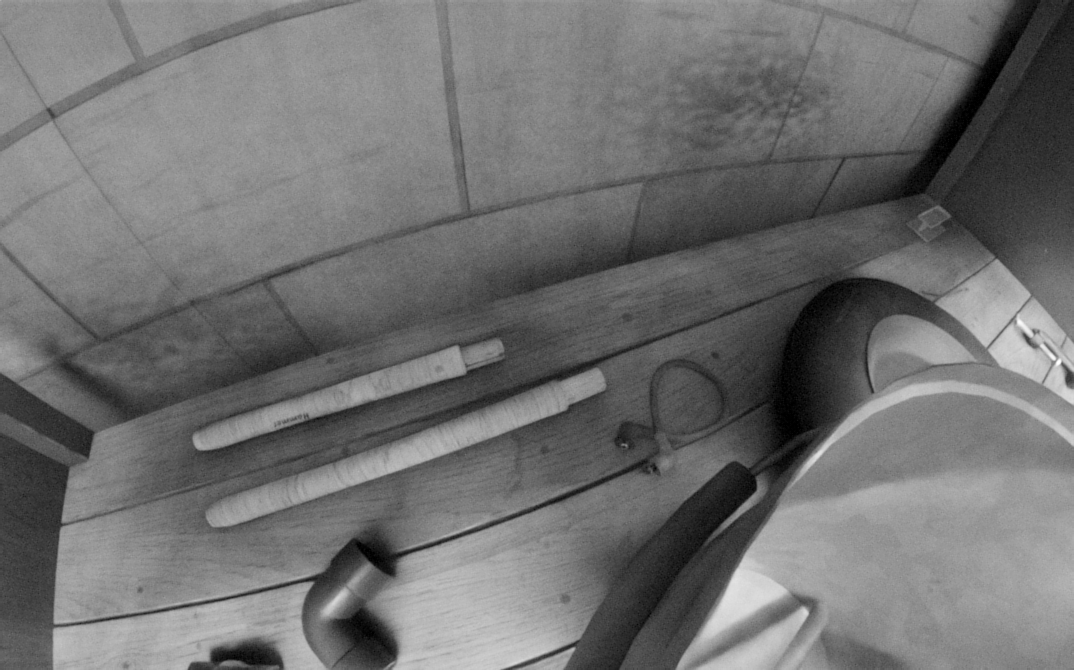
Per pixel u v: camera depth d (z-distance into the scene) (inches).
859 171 26.36
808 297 19.36
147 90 8.20
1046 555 4.07
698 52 14.63
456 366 15.60
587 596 11.62
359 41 10.31
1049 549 4.02
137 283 12.70
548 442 14.83
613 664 3.95
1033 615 4.08
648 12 12.61
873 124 22.23
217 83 9.24
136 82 7.83
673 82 15.62
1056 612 3.62
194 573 11.07
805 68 16.81
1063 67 13.12
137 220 10.96
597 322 18.13
